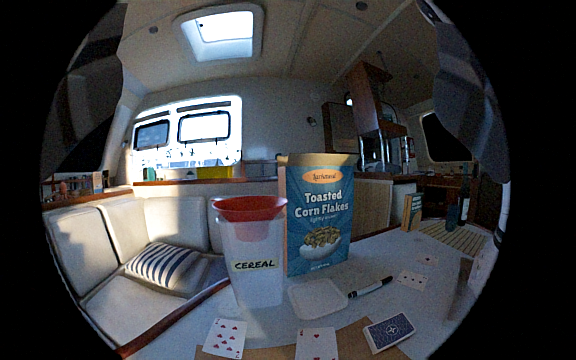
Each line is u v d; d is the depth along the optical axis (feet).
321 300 0.734
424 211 3.774
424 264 0.678
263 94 4.070
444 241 0.779
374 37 1.719
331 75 3.824
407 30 0.966
